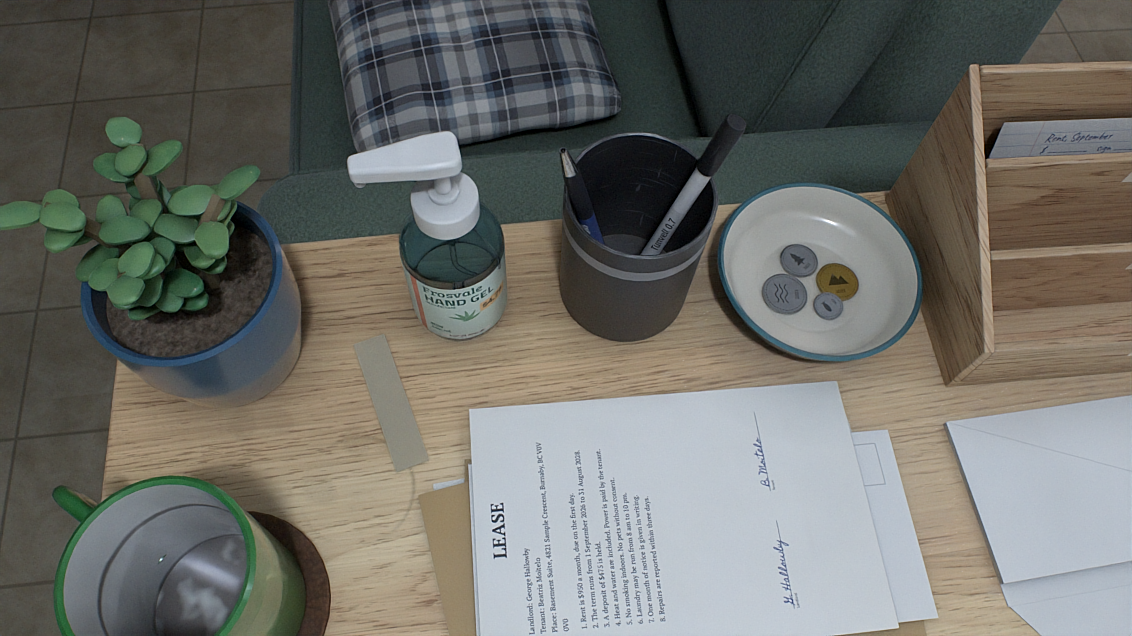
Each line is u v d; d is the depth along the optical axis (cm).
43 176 149.9
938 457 47.6
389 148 37.6
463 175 41.5
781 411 48.0
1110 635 43.3
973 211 45.3
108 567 36.5
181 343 41.4
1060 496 46.3
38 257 142.2
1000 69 44.5
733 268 51.2
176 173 151.2
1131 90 46.8
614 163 46.5
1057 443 47.8
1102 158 45.2
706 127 97.9
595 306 46.9
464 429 47.3
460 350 49.5
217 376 41.3
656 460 46.3
